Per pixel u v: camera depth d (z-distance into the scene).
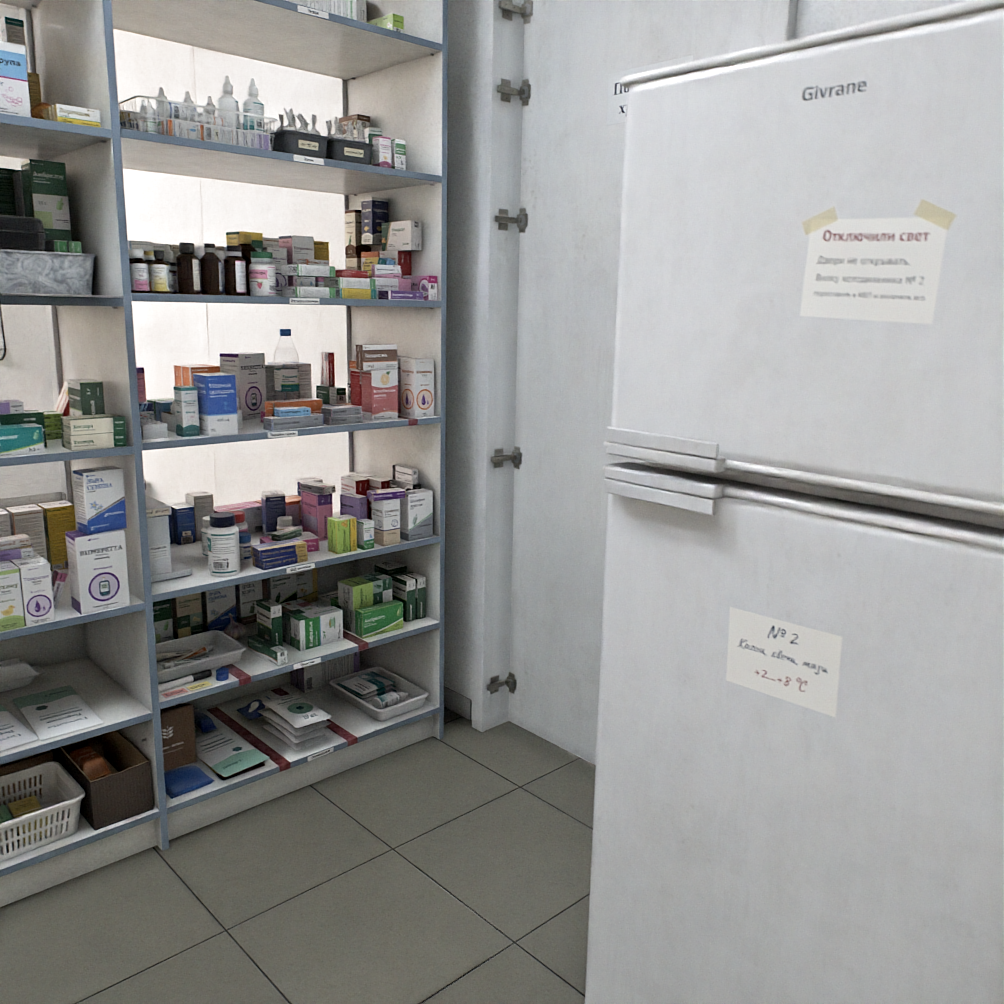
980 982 0.954
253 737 2.281
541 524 2.385
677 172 1.100
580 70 2.086
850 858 1.049
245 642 2.248
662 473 1.175
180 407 1.861
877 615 0.985
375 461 2.550
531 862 1.955
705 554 1.144
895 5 1.496
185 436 1.871
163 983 1.586
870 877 1.033
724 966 1.211
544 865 1.945
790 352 1.020
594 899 1.385
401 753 2.417
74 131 1.602
